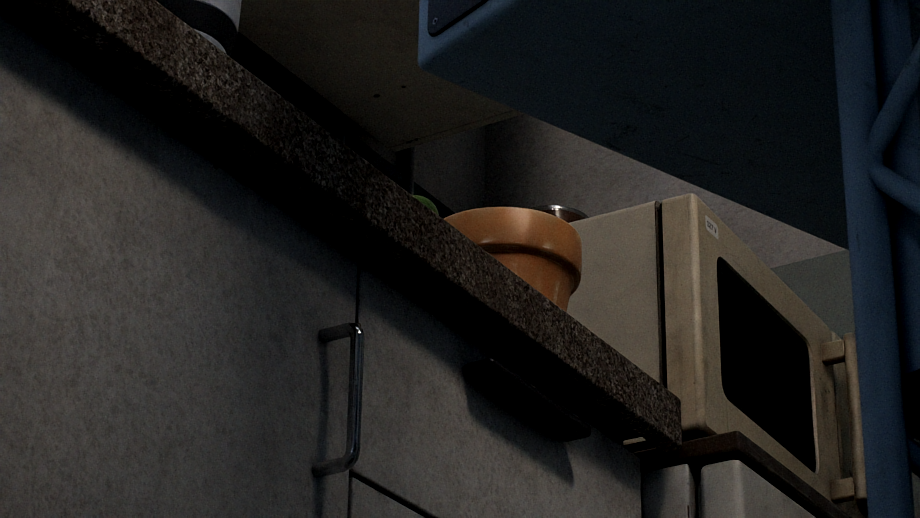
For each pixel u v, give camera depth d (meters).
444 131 2.639
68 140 1.331
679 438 1.911
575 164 2.866
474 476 1.661
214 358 1.408
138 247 1.366
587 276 2.096
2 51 1.296
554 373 1.771
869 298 0.877
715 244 2.090
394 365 1.598
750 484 1.918
